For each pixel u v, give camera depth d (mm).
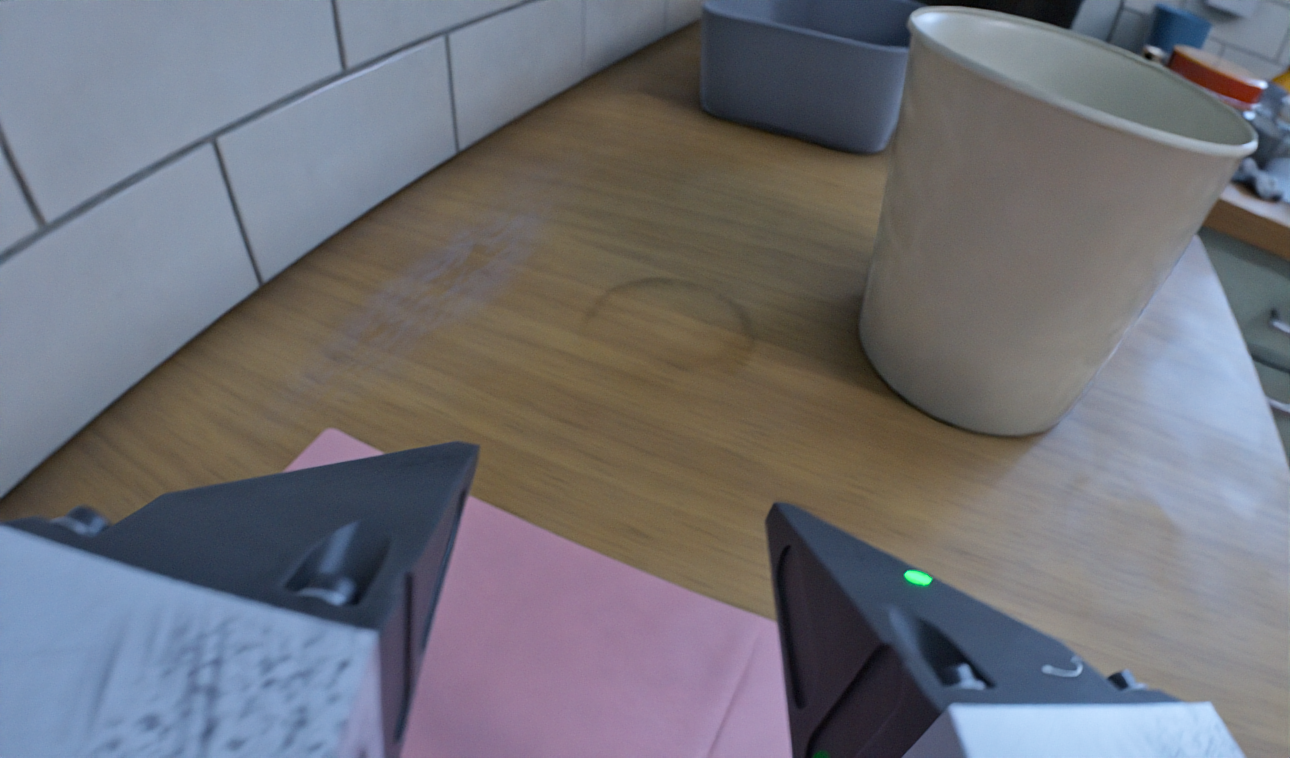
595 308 374
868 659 78
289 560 62
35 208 229
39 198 227
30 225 227
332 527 71
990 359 286
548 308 372
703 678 225
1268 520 285
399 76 414
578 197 465
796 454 305
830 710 83
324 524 71
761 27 505
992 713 60
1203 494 297
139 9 237
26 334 239
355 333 347
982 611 90
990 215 247
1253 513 288
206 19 271
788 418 322
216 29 278
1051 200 227
